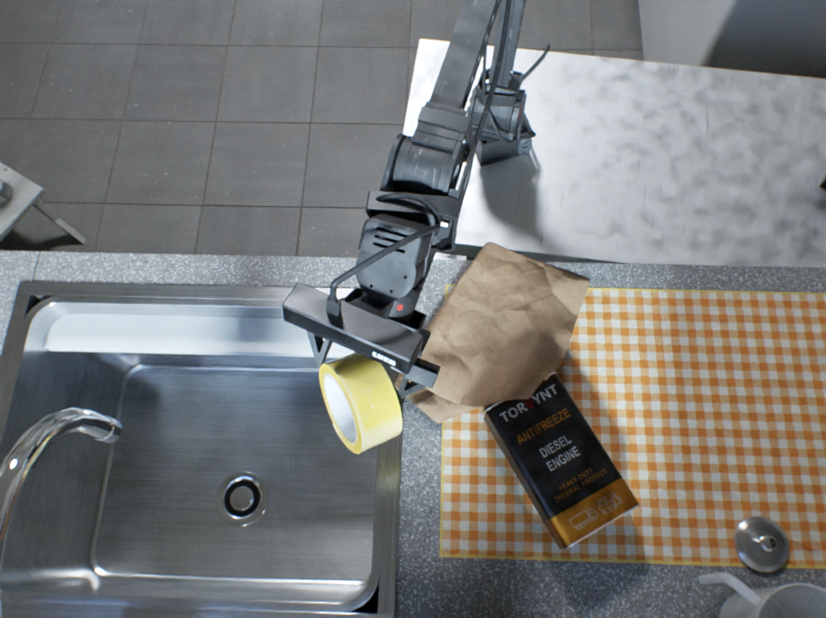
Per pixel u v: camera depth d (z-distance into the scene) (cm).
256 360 124.6
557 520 84.1
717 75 136.2
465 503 91.3
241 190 212.3
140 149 218.1
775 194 126.9
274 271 103.4
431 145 66.6
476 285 99.9
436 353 97.0
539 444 87.3
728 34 159.6
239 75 227.3
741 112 133.2
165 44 232.2
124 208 210.9
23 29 235.4
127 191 212.9
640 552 88.8
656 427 94.3
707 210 126.0
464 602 87.2
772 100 134.0
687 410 95.0
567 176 129.0
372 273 63.8
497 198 127.6
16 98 225.7
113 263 104.3
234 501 119.7
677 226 125.0
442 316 98.2
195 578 115.7
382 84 225.0
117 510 119.8
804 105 133.5
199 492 120.6
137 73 228.3
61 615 87.3
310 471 121.5
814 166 128.8
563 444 87.2
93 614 87.2
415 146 66.6
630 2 234.8
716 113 133.2
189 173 214.8
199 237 207.0
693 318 99.6
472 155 67.7
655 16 209.3
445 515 90.8
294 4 237.1
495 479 92.3
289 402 125.8
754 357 97.5
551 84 136.2
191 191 212.5
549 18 233.1
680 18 186.1
